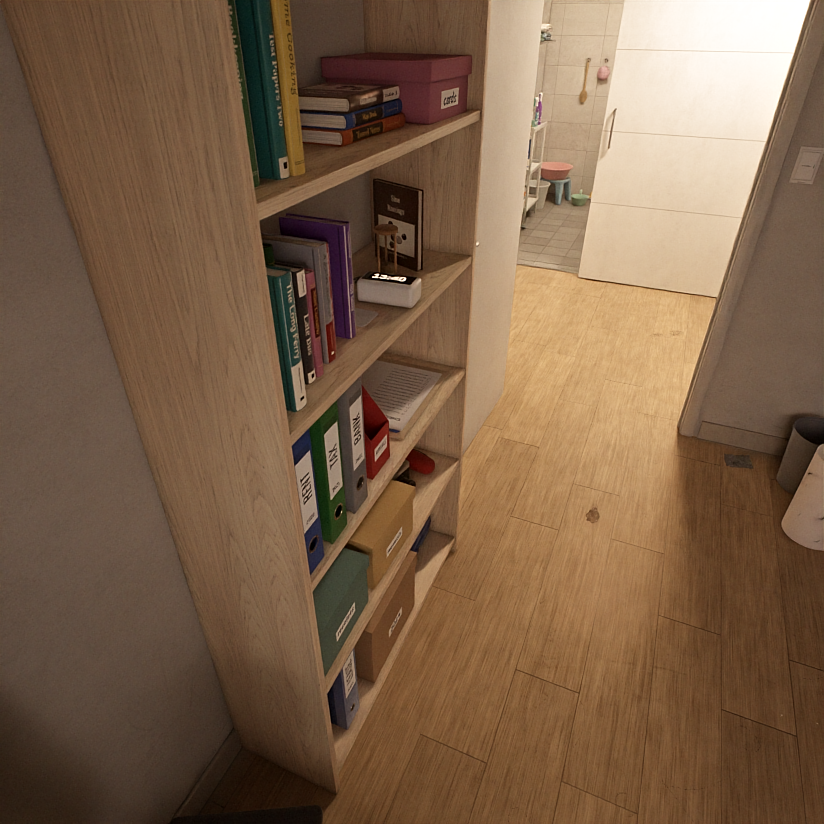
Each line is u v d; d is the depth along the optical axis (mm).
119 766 1157
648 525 2275
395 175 1503
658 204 3900
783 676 1760
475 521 2294
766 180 2116
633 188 3910
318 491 1088
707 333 2530
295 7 1118
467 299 1604
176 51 606
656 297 4080
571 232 5274
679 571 2089
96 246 804
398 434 1445
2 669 864
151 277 792
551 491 2436
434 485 1809
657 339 3560
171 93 634
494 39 1774
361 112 1003
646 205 3932
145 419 971
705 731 1626
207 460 961
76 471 906
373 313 1237
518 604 1973
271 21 704
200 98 623
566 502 2382
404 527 1580
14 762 921
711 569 2096
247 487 955
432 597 1997
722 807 1471
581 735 1617
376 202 1443
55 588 919
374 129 1052
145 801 1262
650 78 3562
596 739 1608
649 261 4108
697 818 1451
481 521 2294
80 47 650
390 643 1718
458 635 1876
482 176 1971
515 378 3184
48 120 722
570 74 5756
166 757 1296
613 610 1953
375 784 1515
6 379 771
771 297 2318
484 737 1613
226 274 736
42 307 795
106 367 914
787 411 2521
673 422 2843
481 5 1235
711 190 3737
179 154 671
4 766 906
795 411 2508
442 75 1160
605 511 2339
